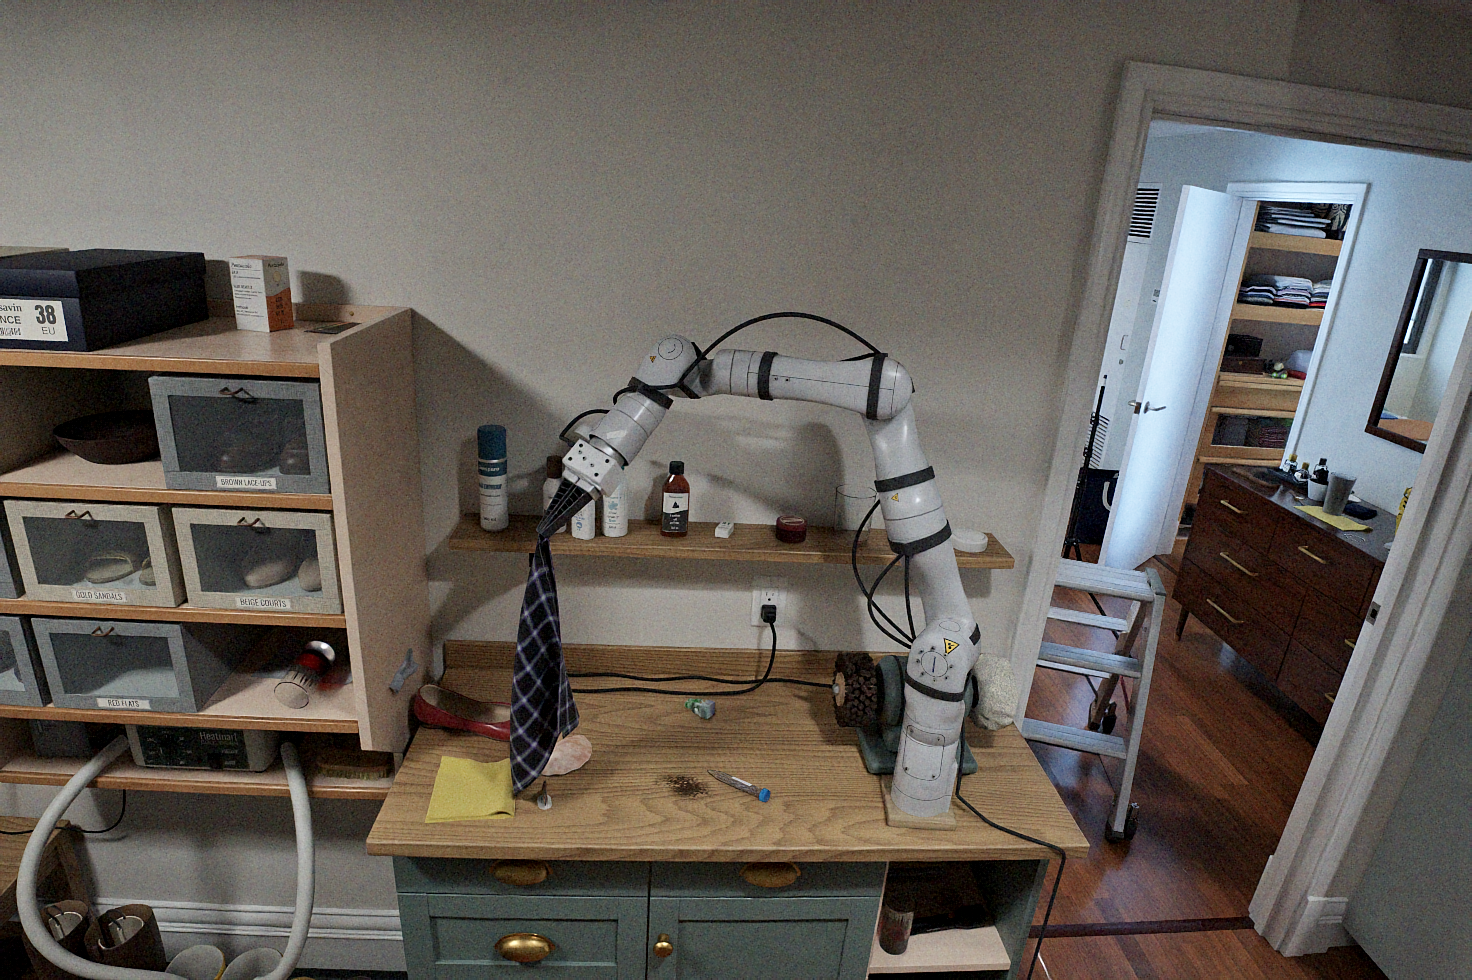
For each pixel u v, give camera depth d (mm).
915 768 1303
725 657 1701
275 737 1543
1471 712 1814
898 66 1351
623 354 1488
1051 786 1443
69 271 1052
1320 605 2892
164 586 1209
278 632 1541
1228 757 2986
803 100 1360
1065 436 1583
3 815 1751
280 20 1266
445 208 1383
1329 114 1406
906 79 1358
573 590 1644
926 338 1513
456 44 1297
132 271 1167
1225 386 4522
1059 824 1351
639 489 1579
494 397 1500
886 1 1315
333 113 1319
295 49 1282
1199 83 1374
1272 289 4378
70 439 1180
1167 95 1380
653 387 1197
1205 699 3355
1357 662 1958
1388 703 1875
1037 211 1446
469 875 1323
